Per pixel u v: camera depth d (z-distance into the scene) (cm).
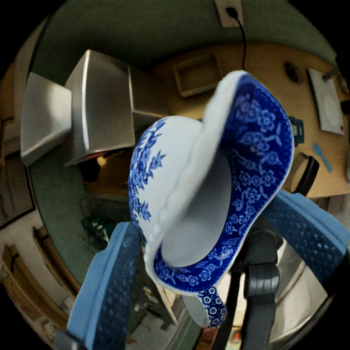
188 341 122.1
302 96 20.6
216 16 14.9
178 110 42.0
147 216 6.8
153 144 7.1
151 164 6.7
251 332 12.0
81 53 18.5
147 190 6.7
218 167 10.5
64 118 15.7
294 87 21.3
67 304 39.4
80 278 69.4
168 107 43.2
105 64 17.4
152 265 5.2
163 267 6.5
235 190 7.8
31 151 9.7
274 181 5.0
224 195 9.6
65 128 16.3
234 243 8.2
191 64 33.2
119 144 24.0
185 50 33.0
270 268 25.0
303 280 74.4
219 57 29.9
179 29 21.6
